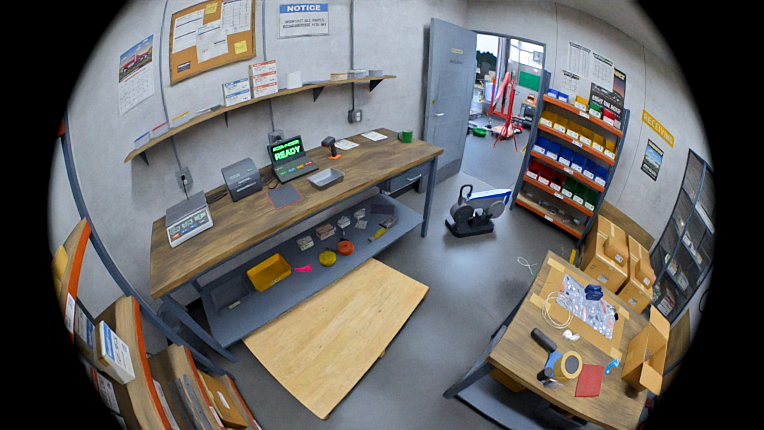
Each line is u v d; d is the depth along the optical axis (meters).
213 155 1.236
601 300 0.710
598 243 1.525
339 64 1.542
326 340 1.381
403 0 1.509
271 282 1.557
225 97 0.987
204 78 0.941
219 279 1.577
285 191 1.272
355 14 1.357
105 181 0.621
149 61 0.559
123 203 0.804
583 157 1.916
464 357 1.377
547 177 2.357
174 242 0.876
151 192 0.974
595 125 1.649
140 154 0.746
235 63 1.035
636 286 1.074
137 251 0.980
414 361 1.379
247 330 1.277
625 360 0.416
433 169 1.864
